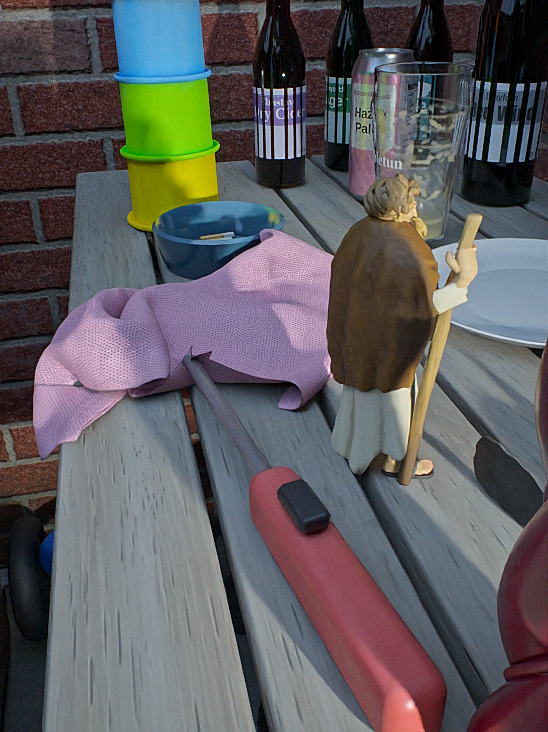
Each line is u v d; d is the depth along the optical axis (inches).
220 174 34.84
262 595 11.47
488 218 28.00
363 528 12.78
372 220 11.85
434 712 8.75
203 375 15.77
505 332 18.70
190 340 18.62
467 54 40.48
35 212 39.30
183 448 15.03
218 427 15.69
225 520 13.15
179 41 24.46
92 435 15.52
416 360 12.19
